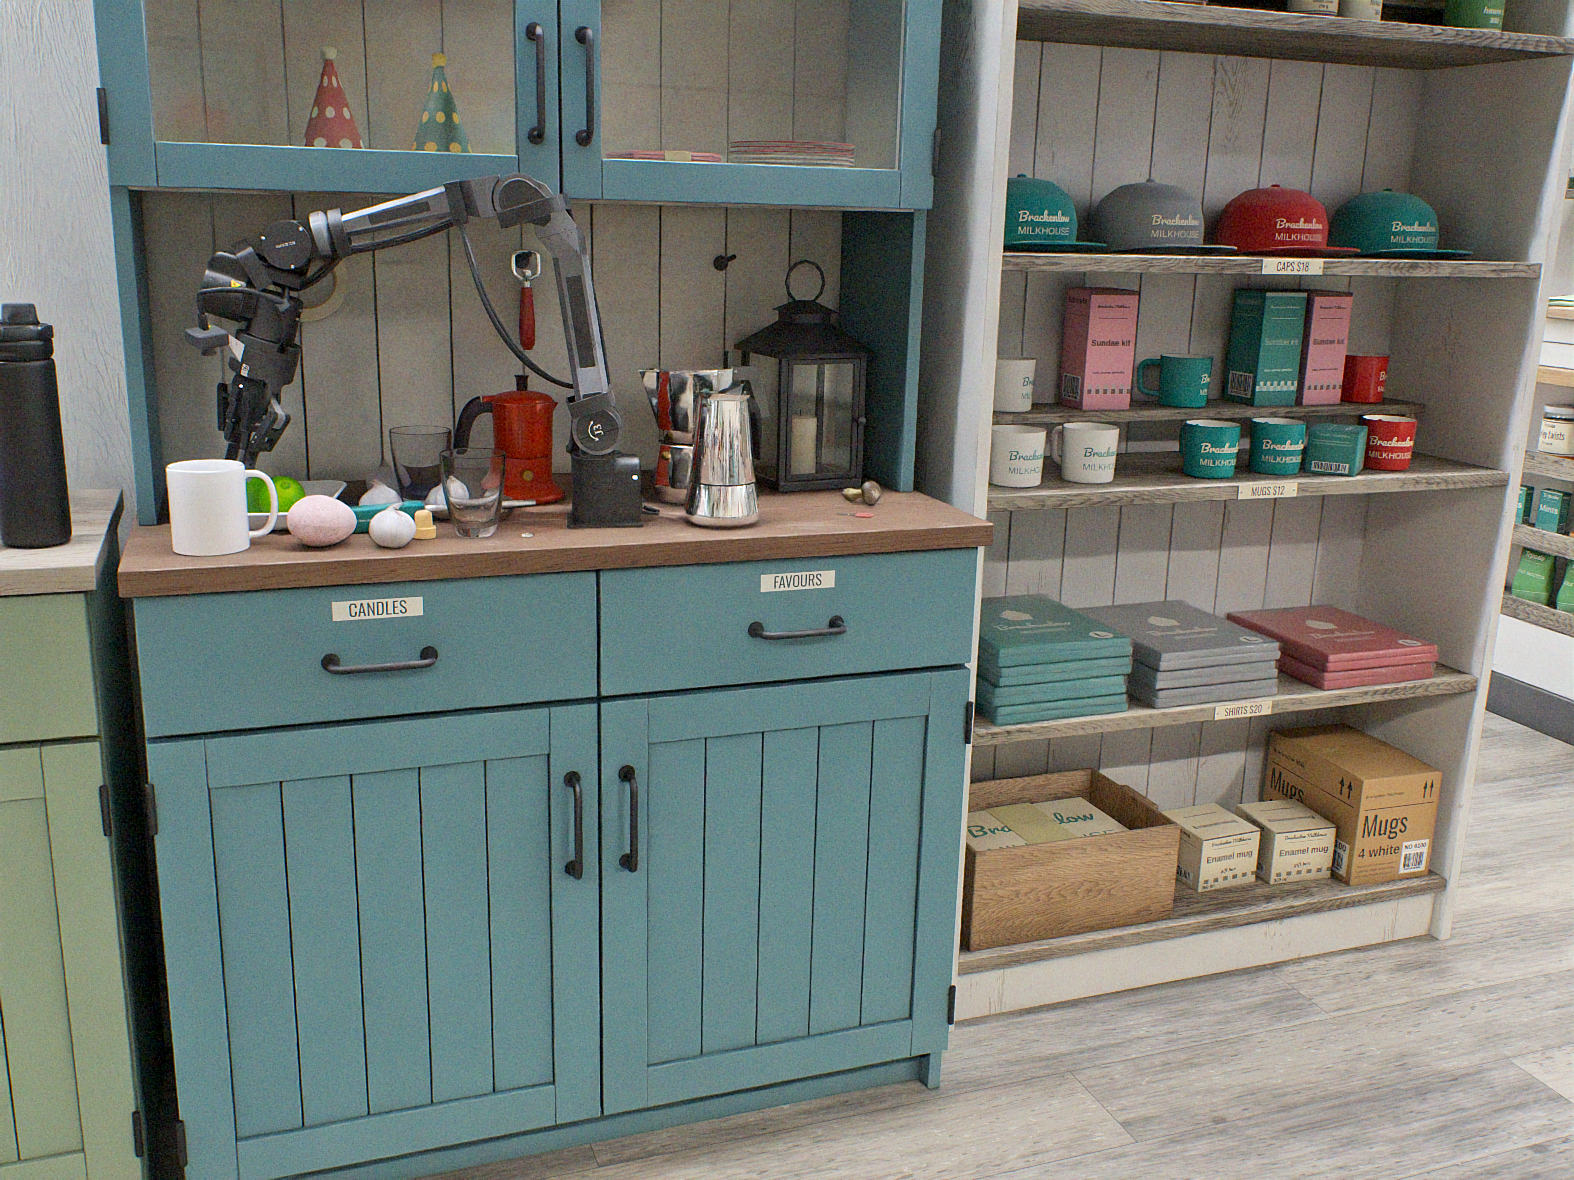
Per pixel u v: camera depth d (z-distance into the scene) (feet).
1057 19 6.609
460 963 5.954
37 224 6.181
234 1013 5.672
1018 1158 6.526
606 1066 6.287
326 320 6.593
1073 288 7.709
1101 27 6.842
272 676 5.382
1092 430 7.142
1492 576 8.096
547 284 6.897
